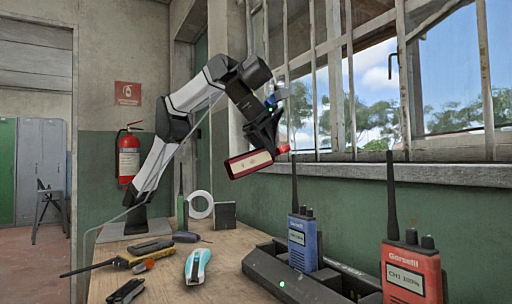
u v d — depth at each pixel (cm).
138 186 81.3
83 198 182.7
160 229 82.4
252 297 42.9
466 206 38.7
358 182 55.1
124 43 201.2
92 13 191.5
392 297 29.1
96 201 186.5
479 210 37.3
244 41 119.1
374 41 291.0
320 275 39.7
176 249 66.8
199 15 172.9
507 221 34.7
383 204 50.2
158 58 213.3
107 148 191.7
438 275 26.0
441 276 26.8
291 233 44.7
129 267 54.9
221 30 120.5
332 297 35.3
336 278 39.5
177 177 202.5
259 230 90.5
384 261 30.0
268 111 64.3
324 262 43.4
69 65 361.2
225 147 116.2
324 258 44.8
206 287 46.6
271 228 84.0
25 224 417.0
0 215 402.2
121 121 197.3
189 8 167.1
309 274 40.4
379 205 50.9
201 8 165.0
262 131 64.1
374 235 51.9
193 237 72.0
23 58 333.4
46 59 338.5
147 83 208.0
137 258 56.3
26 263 260.3
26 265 255.2
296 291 39.1
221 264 56.6
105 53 194.3
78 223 180.5
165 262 58.5
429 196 43.1
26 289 206.3
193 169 208.4
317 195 65.8
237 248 66.5
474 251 37.8
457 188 39.7
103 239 73.7
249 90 64.1
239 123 115.6
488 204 36.5
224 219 84.8
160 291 45.5
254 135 68.7
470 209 38.2
